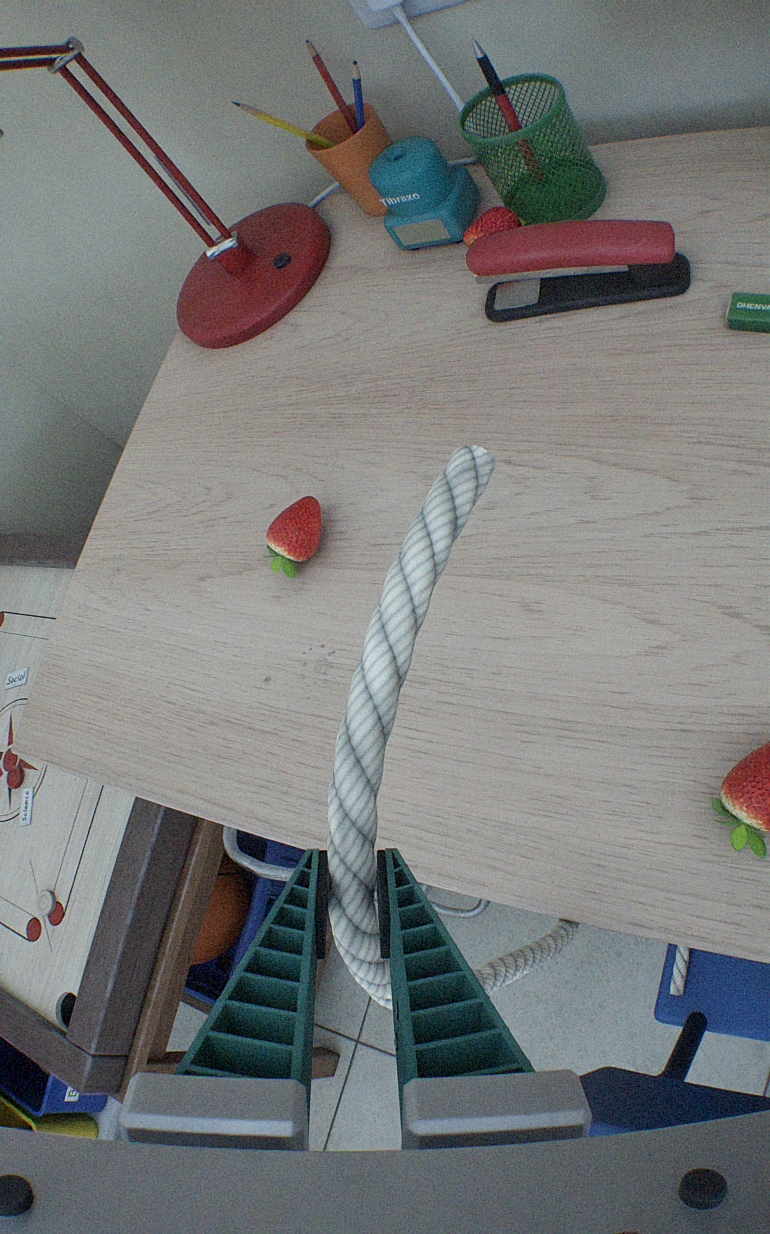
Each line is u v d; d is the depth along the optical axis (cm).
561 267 50.5
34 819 100.0
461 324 58.8
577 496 48.8
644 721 42.0
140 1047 84.9
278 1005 14.6
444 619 50.4
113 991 82.6
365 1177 9.1
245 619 58.6
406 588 19.4
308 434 62.4
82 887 91.7
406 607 19.3
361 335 63.8
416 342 60.4
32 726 66.8
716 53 51.3
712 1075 94.6
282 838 50.5
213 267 74.9
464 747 46.7
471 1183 8.9
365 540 55.7
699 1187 8.3
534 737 44.8
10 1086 126.0
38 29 63.5
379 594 53.5
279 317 69.7
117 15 61.1
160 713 59.5
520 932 115.4
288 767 52.2
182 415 71.7
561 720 44.4
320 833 49.3
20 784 103.5
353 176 64.2
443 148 70.5
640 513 46.3
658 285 50.3
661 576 44.3
